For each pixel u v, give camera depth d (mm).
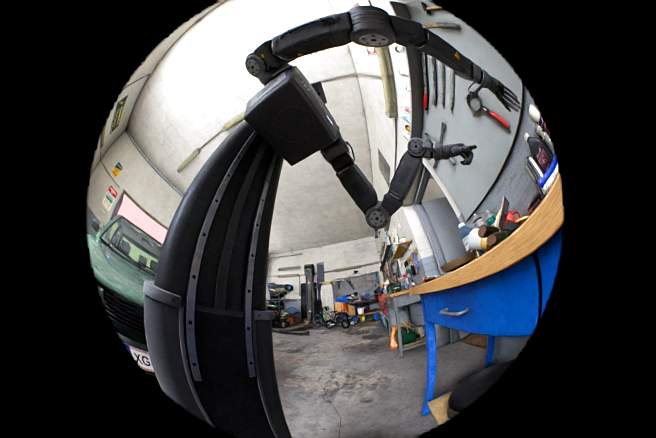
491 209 404
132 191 1393
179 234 126
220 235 186
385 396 396
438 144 327
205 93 1451
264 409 62
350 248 6953
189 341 70
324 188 4092
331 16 83
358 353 1502
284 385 669
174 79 766
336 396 515
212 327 110
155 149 1814
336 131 374
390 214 503
